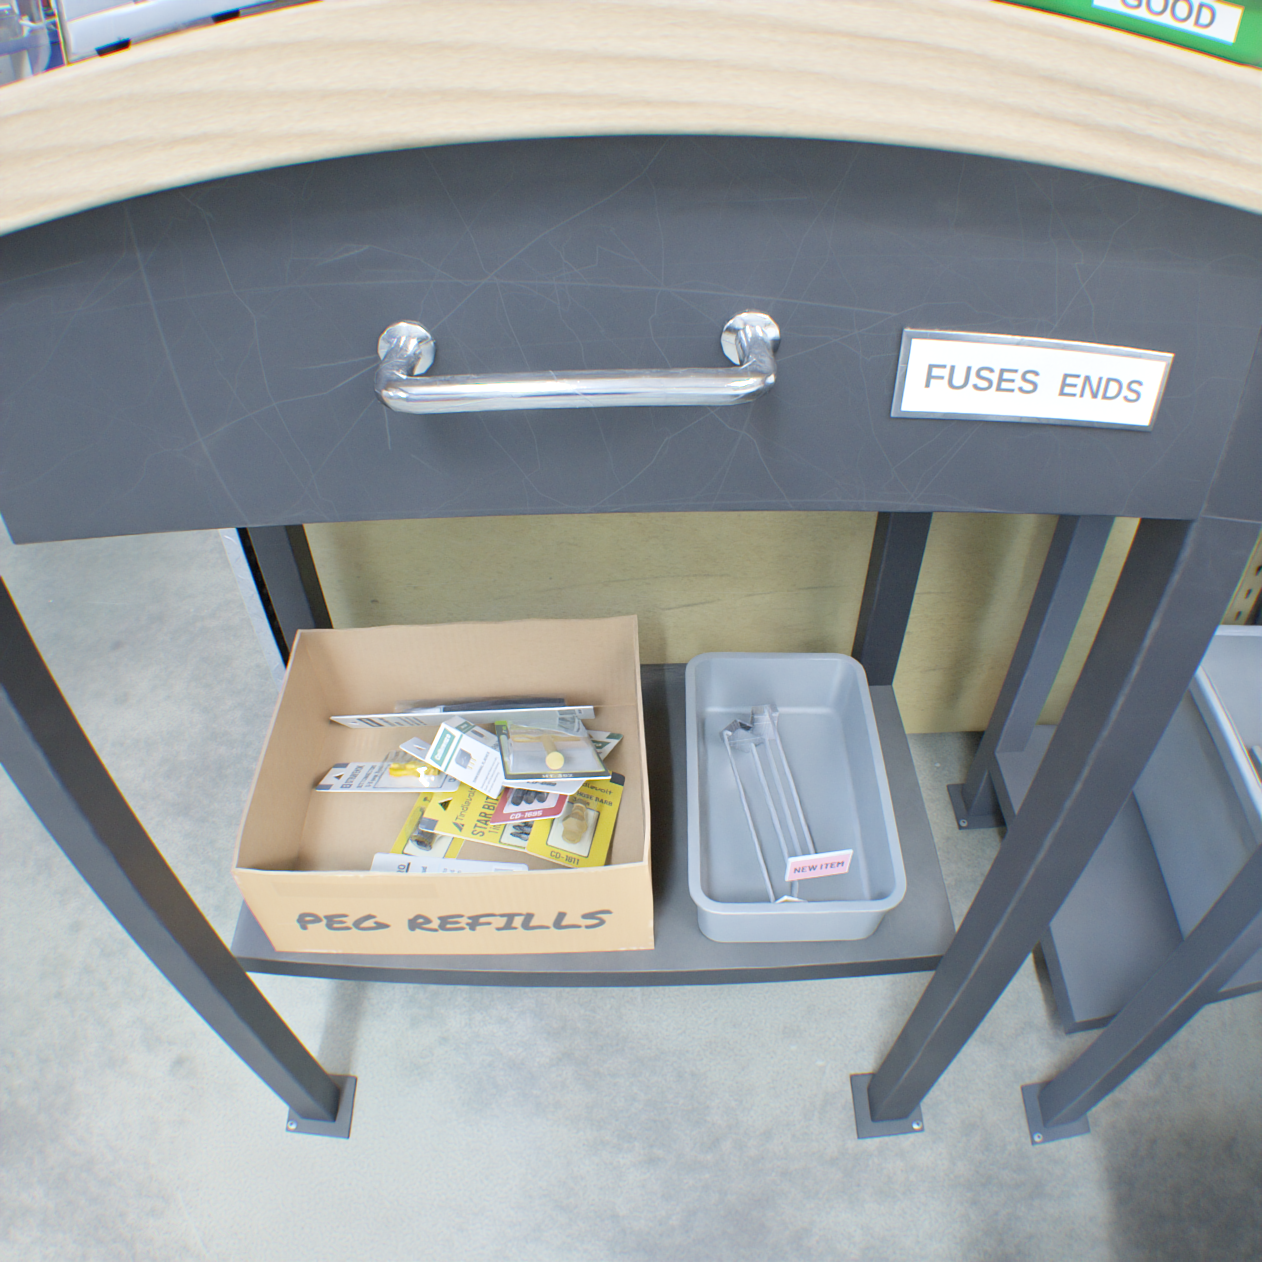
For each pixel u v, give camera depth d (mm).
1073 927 818
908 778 829
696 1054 871
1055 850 466
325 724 870
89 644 1337
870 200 222
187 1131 780
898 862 681
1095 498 288
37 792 427
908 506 292
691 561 946
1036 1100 801
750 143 212
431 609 986
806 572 957
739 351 241
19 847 1035
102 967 917
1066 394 258
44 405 254
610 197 222
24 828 1059
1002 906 519
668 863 768
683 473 283
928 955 694
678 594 977
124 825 487
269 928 674
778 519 910
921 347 250
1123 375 252
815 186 220
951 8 156
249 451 273
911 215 224
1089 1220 695
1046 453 276
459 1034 888
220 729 1202
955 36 161
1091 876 860
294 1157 774
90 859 471
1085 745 417
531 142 211
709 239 231
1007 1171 751
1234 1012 843
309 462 277
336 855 768
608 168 217
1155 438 270
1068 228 223
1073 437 272
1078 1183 728
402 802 812
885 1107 768
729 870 757
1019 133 176
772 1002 913
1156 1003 600
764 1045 876
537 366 257
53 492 278
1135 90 164
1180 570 330
